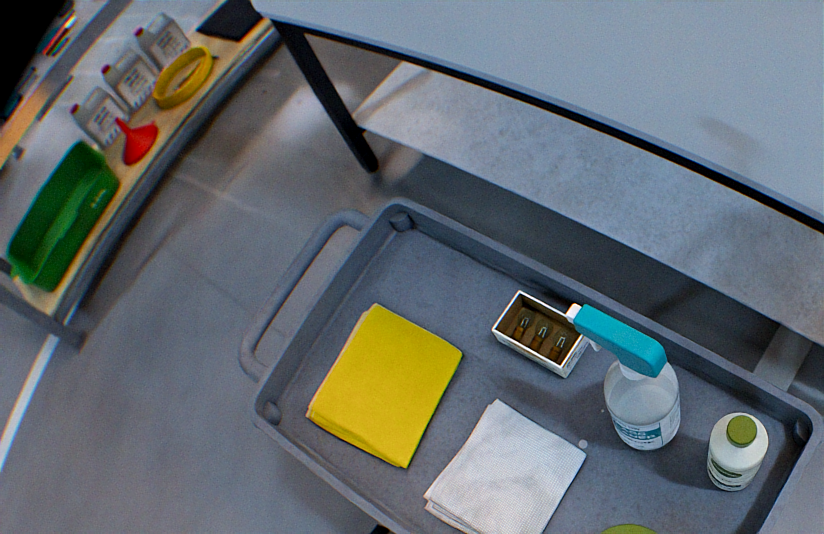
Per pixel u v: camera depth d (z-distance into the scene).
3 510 1.673
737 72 0.848
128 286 1.911
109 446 1.757
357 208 1.974
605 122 1.127
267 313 0.918
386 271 0.993
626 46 0.898
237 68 1.958
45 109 2.215
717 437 0.777
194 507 1.720
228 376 1.826
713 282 1.658
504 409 0.934
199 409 1.797
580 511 0.908
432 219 0.953
